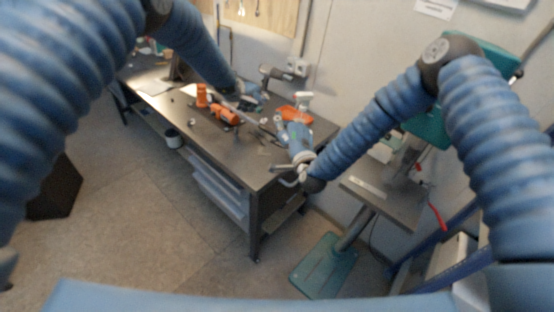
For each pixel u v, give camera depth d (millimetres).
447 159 958
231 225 1661
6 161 124
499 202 197
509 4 562
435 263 1036
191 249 1479
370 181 789
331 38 1043
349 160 504
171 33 309
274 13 1151
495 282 180
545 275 142
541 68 586
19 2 138
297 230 1708
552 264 149
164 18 259
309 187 591
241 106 910
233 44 1509
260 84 1540
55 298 127
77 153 1950
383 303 161
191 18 323
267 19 1201
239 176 856
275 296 1337
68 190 1494
